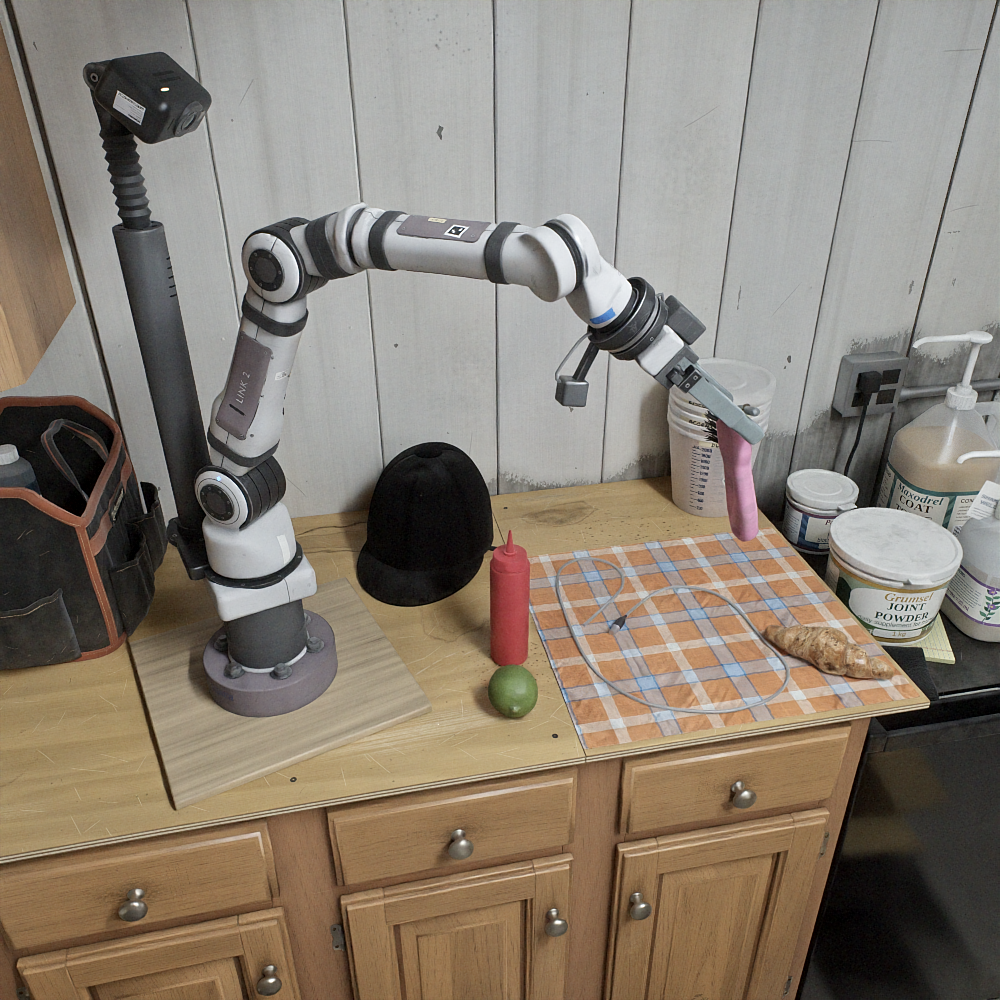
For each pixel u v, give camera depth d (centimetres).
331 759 107.8
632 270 145.6
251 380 92.4
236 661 113.4
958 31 137.1
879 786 128.6
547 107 130.3
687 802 117.1
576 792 114.8
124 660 123.8
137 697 117.4
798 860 128.6
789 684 118.1
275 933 113.5
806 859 128.8
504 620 117.4
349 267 81.2
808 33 132.7
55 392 136.9
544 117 130.9
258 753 107.0
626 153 136.0
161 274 97.2
